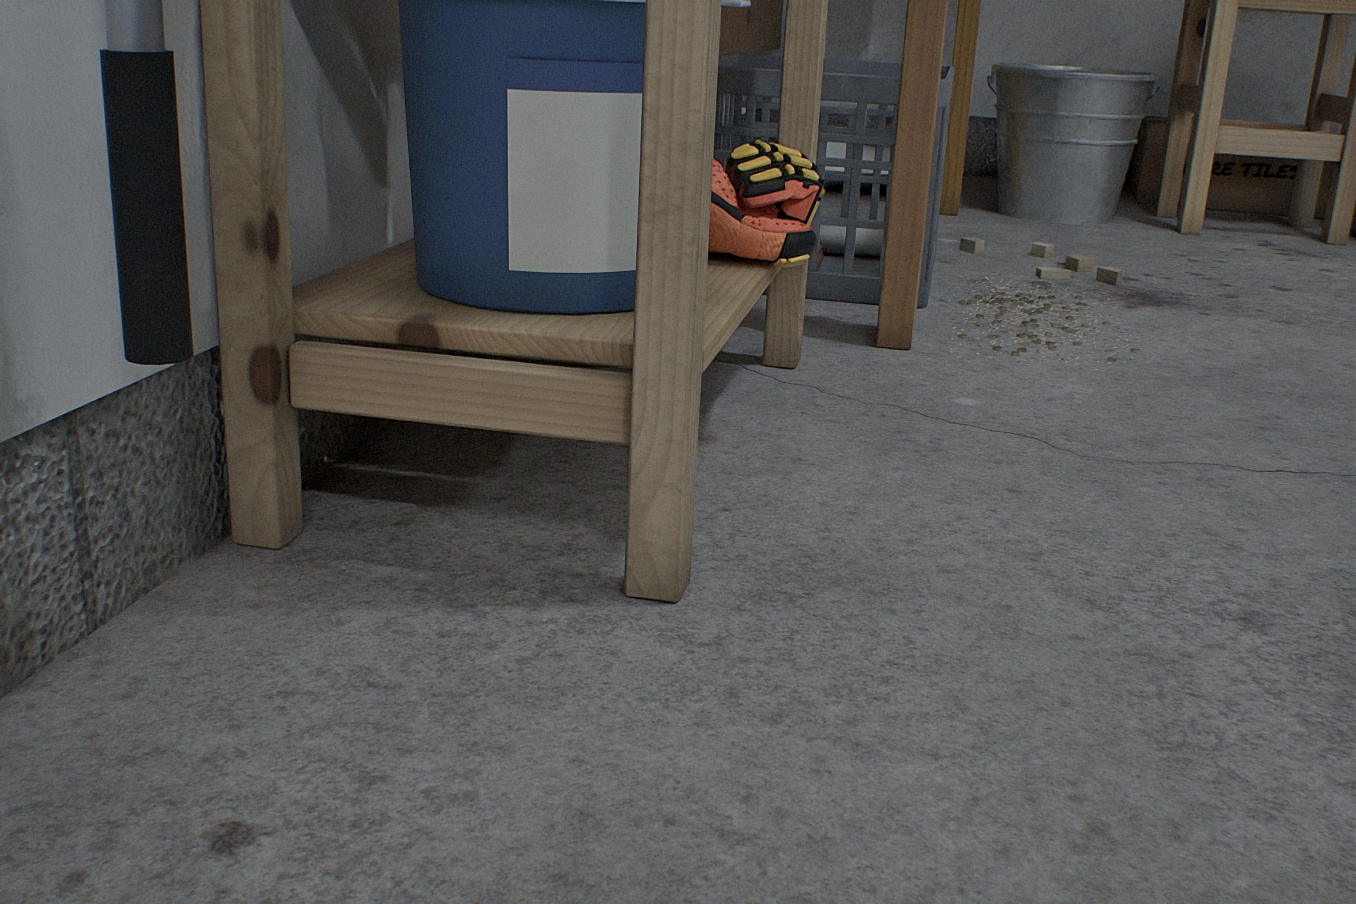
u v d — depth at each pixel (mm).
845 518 947
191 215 772
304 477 964
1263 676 744
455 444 1060
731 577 841
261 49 752
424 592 799
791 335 1312
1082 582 858
